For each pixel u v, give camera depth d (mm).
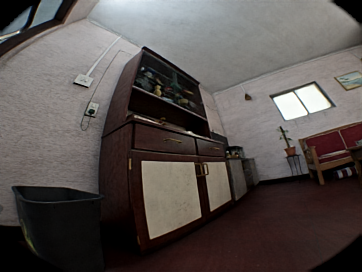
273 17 1037
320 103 1625
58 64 646
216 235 478
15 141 375
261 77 2400
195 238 466
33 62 490
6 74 348
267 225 481
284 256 195
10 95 379
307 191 870
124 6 879
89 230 231
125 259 260
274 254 224
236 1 872
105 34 1105
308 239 240
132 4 872
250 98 2375
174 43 1623
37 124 493
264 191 1341
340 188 618
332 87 1447
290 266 135
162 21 1205
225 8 1002
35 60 500
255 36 1448
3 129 334
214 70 2300
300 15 878
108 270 174
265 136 2081
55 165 506
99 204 314
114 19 1046
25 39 372
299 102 1901
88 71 840
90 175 634
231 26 1303
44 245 110
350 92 1220
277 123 2006
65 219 194
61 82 657
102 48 1024
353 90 1181
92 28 960
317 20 861
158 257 296
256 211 741
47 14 616
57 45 635
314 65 1686
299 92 1908
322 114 1528
